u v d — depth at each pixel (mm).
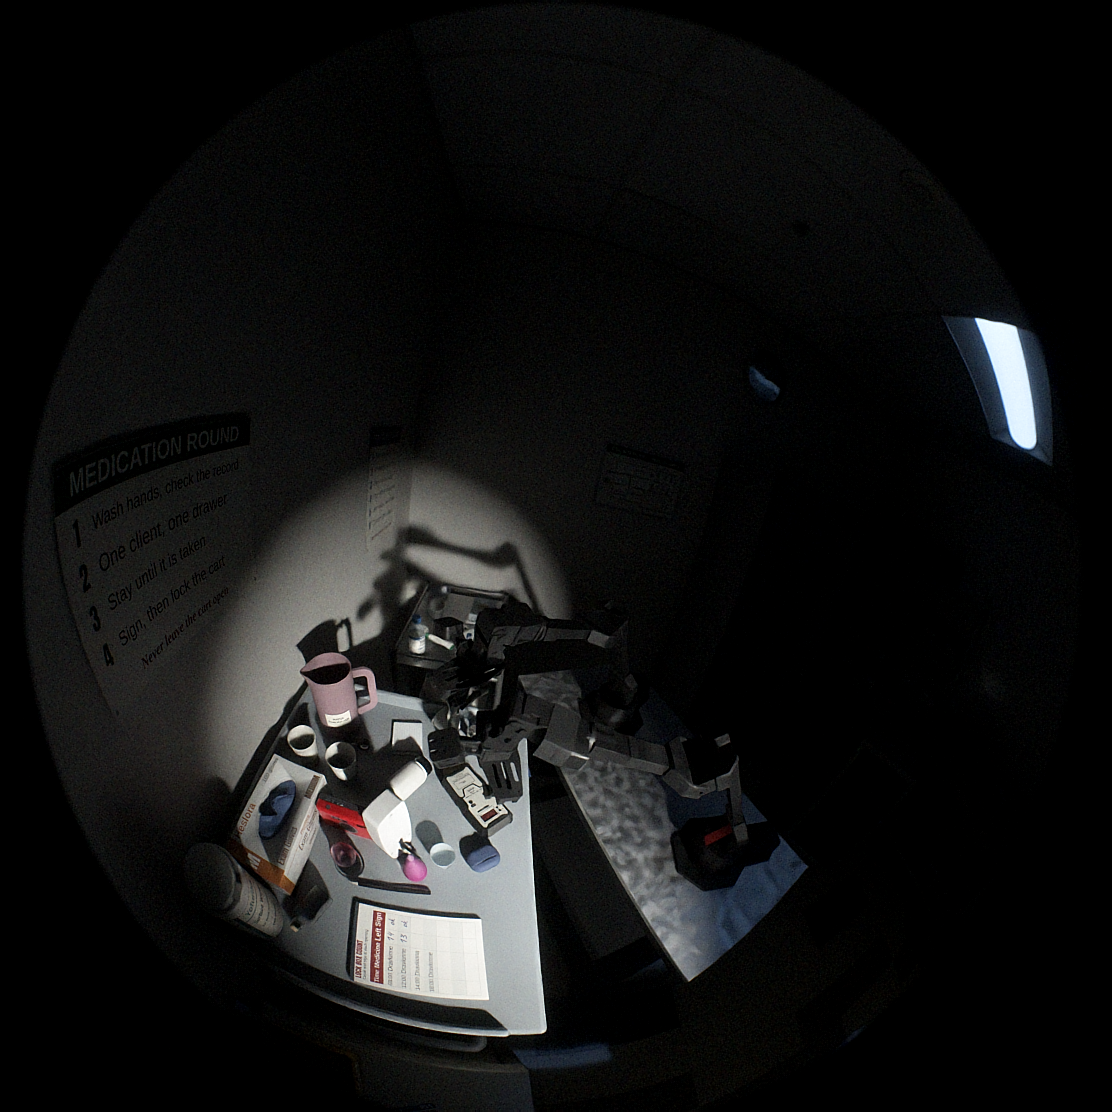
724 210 656
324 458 695
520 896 407
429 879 397
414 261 812
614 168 610
